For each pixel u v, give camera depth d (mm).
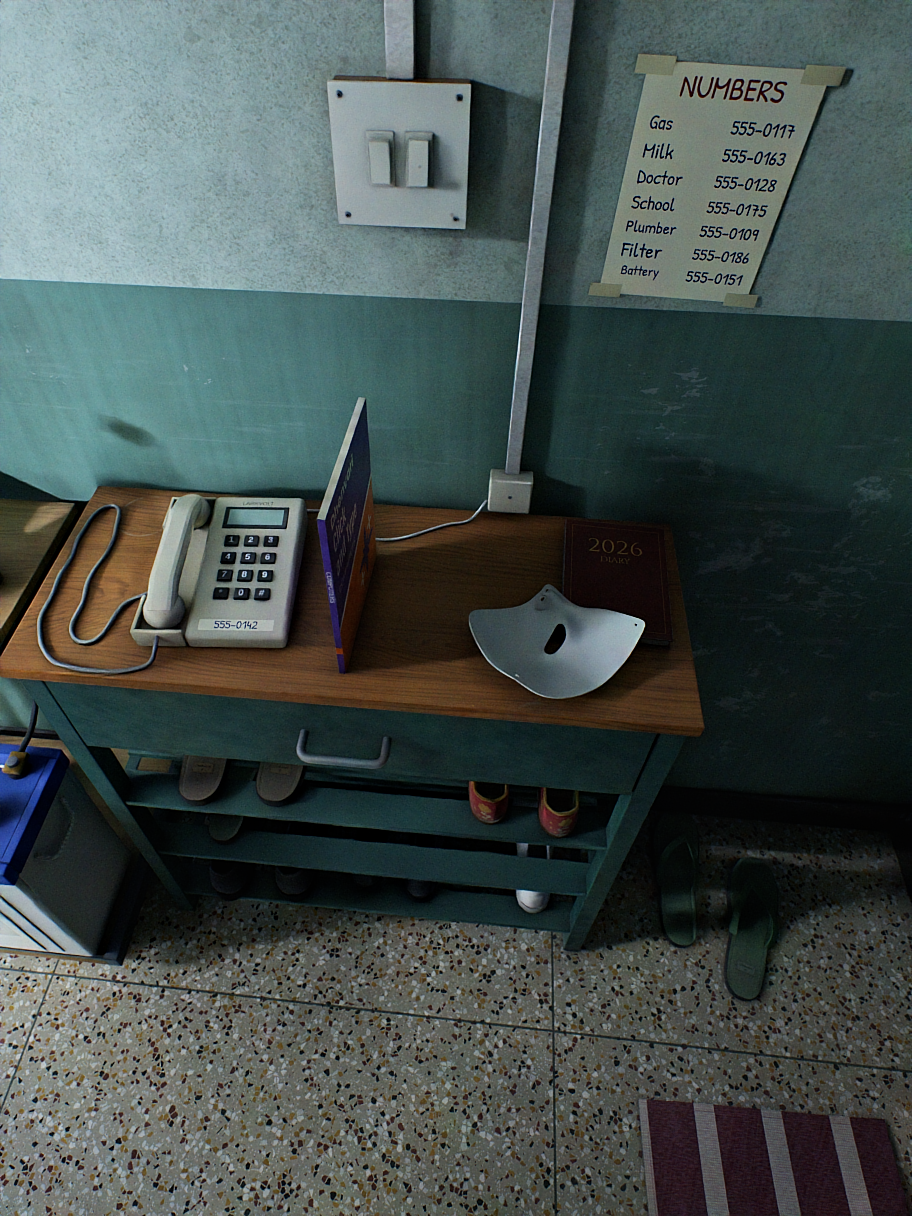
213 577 907
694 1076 1312
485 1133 1260
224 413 968
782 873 1541
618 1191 1210
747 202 718
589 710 825
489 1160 1236
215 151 734
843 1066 1321
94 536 1004
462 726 875
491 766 938
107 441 1023
